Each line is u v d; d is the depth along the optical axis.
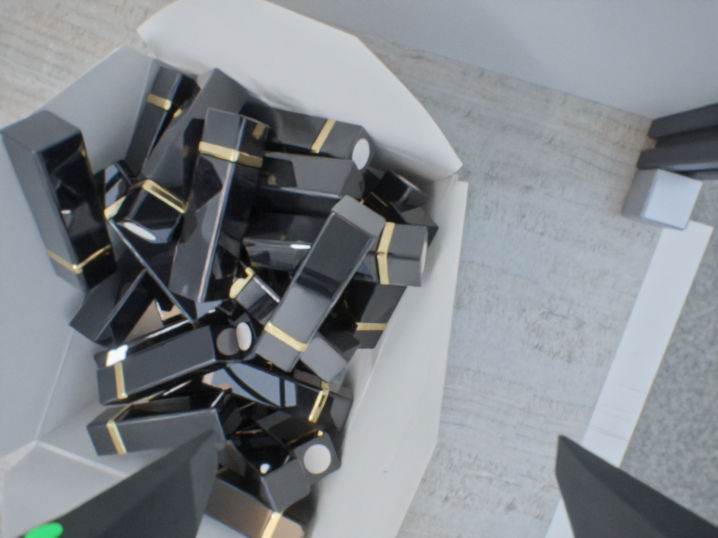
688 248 0.321
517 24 0.225
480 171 0.316
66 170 0.196
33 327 0.245
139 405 0.288
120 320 0.260
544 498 0.345
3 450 0.259
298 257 0.230
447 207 0.244
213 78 0.230
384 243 0.220
